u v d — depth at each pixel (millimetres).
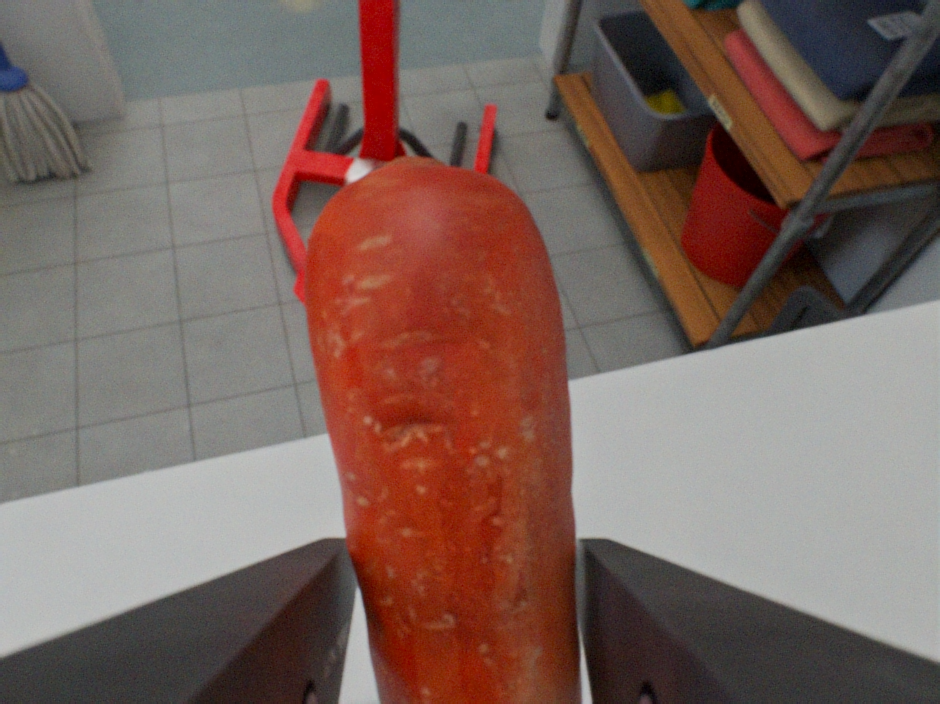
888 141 1093
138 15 1972
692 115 1441
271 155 1724
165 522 315
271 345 1441
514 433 96
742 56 1179
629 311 1565
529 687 100
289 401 1378
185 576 304
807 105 1046
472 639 98
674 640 65
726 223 1313
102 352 1399
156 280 1501
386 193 97
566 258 1631
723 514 340
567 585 107
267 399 1376
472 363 94
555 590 104
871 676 54
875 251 1356
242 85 1851
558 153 1815
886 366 396
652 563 99
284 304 1497
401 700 104
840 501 349
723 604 76
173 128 1746
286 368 1416
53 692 50
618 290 1594
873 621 319
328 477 333
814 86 1049
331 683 101
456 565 96
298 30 1994
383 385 94
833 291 1462
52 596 295
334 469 336
